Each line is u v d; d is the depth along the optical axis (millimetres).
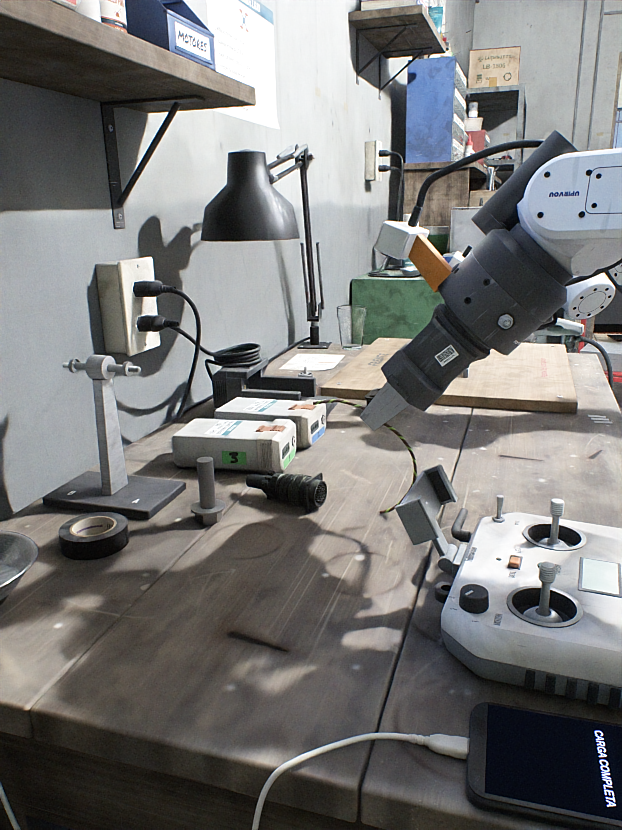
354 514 676
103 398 678
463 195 2307
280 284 1426
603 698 396
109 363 676
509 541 520
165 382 994
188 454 791
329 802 364
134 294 830
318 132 1597
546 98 4773
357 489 736
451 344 559
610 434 895
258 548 612
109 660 462
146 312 860
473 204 2304
